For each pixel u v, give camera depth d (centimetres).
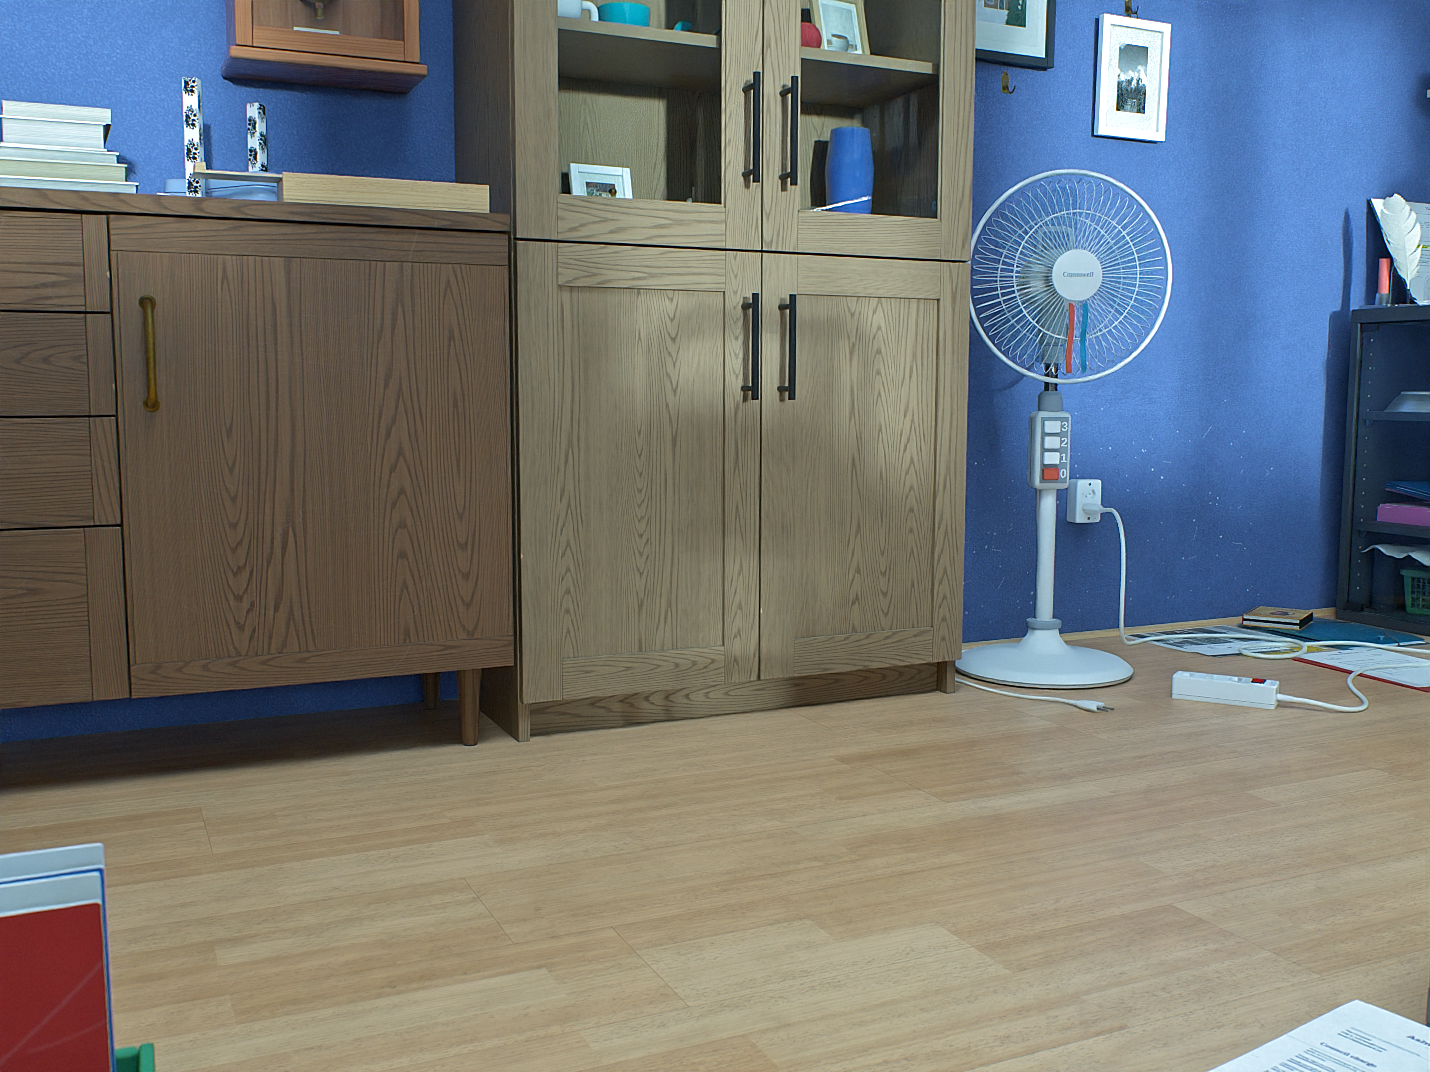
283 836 160.1
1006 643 267.2
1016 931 132.7
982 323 269.7
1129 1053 108.2
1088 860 152.7
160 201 168.4
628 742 203.2
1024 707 225.9
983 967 124.4
